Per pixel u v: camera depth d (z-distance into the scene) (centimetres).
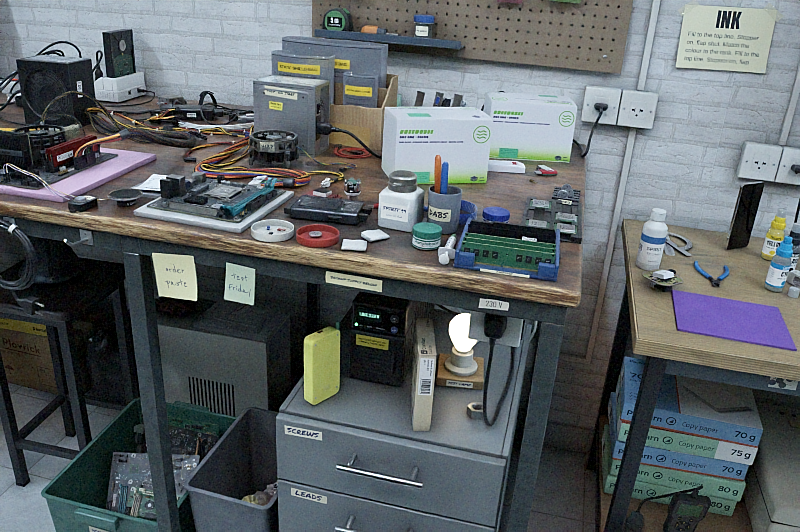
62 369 193.8
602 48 162.9
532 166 151.6
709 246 163.7
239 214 111.5
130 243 112.4
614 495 140.2
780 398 188.1
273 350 190.8
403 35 173.3
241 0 182.2
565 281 98.4
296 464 125.1
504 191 134.3
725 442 152.8
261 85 144.8
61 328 157.9
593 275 187.9
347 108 154.5
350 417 122.5
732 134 165.0
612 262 185.1
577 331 195.6
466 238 101.8
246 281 109.5
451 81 177.0
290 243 105.3
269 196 118.6
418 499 121.1
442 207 109.7
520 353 145.6
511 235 105.8
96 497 170.1
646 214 177.8
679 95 164.6
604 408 194.1
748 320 128.9
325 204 115.4
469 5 166.5
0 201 115.2
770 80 158.3
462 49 171.0
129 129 133.4
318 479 125.2
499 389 133.0
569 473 201.4
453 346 146.6
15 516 173.6
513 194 132.9
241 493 162.3
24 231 117.2
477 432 120.6
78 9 194.9
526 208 122.7
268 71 188.2
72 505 149.0
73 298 160.3
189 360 192.8
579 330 195.3
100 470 170.7
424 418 118.7
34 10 198.5
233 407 196.1
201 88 195.1
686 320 127.6
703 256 157.8
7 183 118.7
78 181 122.6
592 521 184.3
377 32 170.3
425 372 114.8
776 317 130.7
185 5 186.6
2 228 115.5
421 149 132.5
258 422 161.7
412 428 120.7
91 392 223.7
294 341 221.5
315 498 127.2
